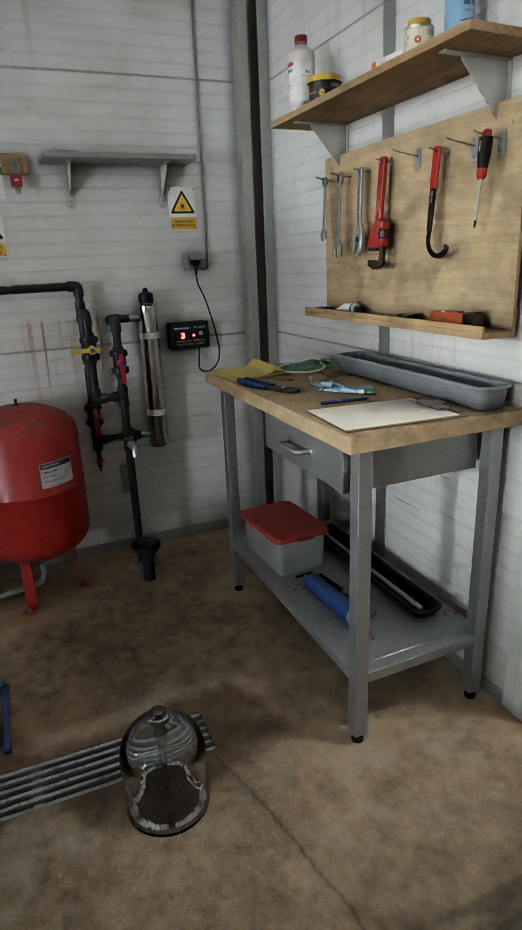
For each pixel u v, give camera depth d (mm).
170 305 2538
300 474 2717
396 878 1228
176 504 2800
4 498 2064
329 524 2320
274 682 1835
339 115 1817
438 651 1609
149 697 1790
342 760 1535
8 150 2148
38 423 2073
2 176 2124
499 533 1607
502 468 1559
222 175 2477
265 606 2245
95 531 2678
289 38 2188
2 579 2511
